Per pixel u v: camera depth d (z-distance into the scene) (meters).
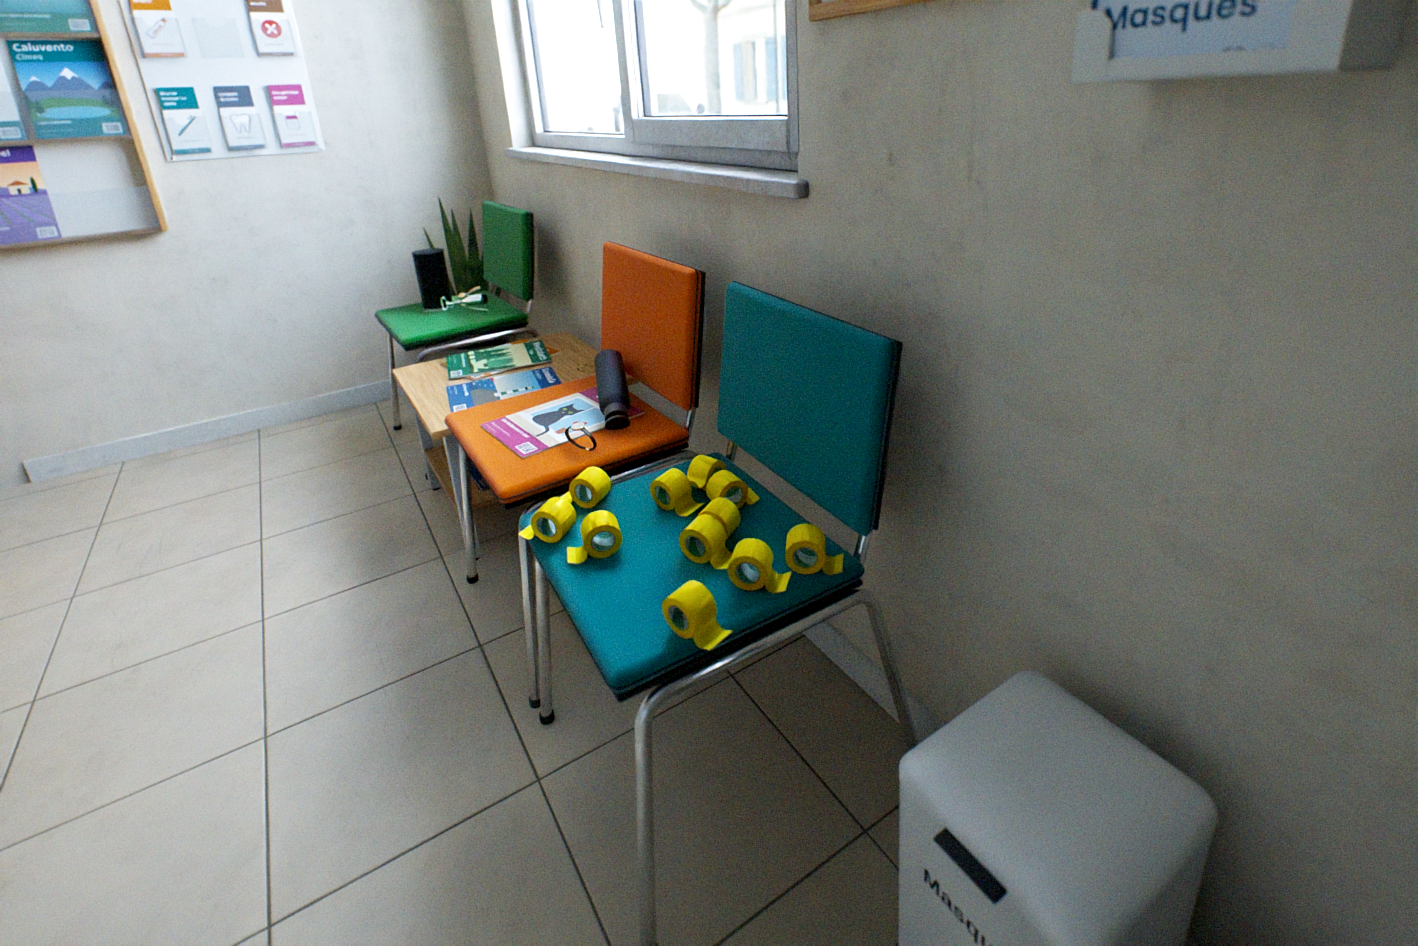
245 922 1.043
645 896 0.938
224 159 2.448
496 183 2.886
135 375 2.457
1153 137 0.731
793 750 1.276
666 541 1.106
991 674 1.102
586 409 1.586
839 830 1.134
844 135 1.115
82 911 1.068
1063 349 0.873
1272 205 0.657
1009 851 0.721
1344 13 0.501
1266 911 0.811
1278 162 0.646
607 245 1.706
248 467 2.406
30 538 2.048
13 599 1.785
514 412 1.600
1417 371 0.596
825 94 1.132
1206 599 0.791
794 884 1.061
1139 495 0.831
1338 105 0.602
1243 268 0.688
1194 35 0.586
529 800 1.206
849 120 1.099
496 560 1.850
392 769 1.275
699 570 1.035
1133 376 0.805
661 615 0.948
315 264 2.675
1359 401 0.634
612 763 1.267
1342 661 0.691
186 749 1.335
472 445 1.454
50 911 1.070
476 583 1.764
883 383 0.967
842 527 1.355
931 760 0.819
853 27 1.049
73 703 1.454
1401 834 0.681
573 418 1.543
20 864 1.140
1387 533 0.638
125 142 2.291
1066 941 0.655
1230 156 0.677
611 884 1.071
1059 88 0.804
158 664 1.548
